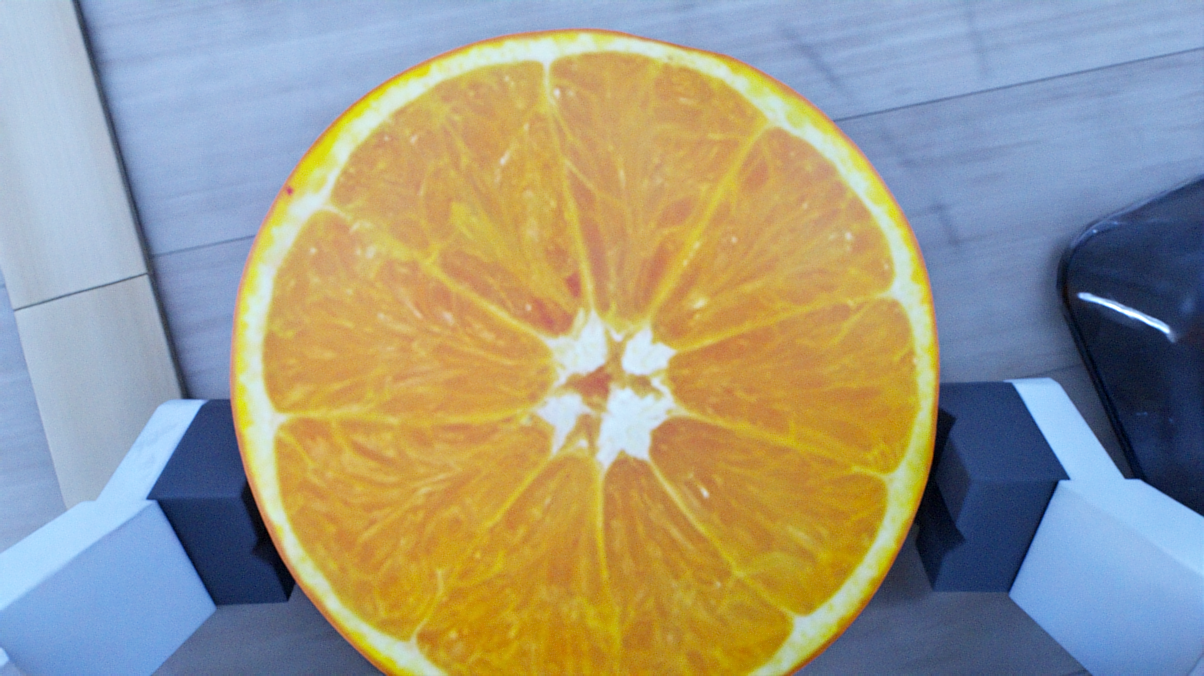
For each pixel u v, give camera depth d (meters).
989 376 0.117
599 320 0.082
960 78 0.119
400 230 0.081
